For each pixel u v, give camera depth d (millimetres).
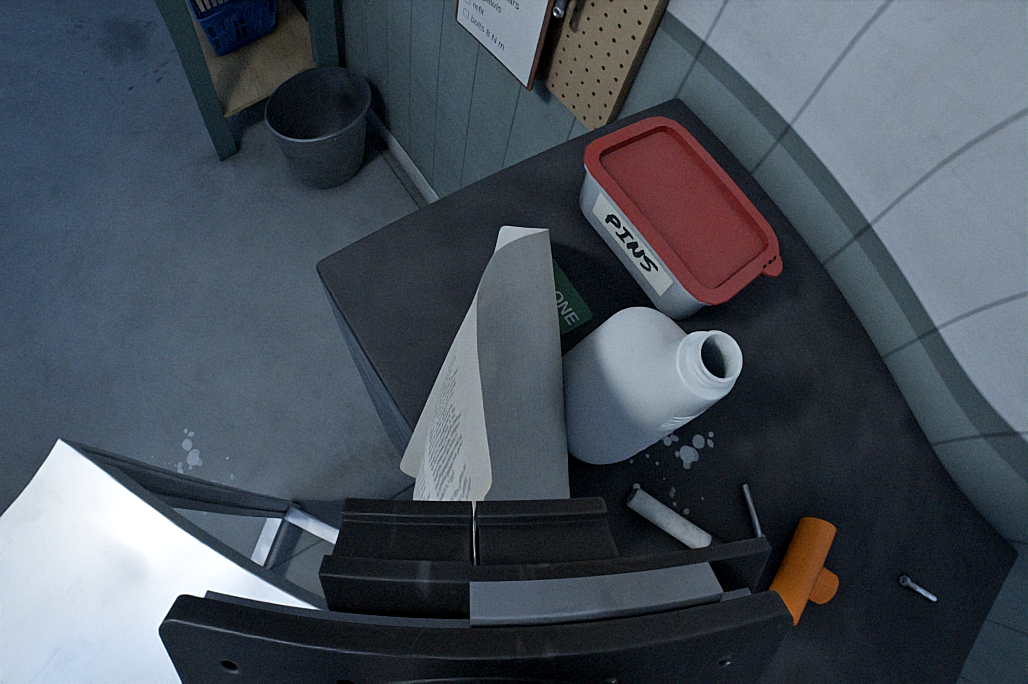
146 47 1738
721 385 232
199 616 59
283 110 1418
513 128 953
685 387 241
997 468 397
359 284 426
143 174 1491
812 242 518
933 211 354
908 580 377
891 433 447
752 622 62
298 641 59
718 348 250
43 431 1124
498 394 315
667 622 65
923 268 390
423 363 409
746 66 468
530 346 319
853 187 430
